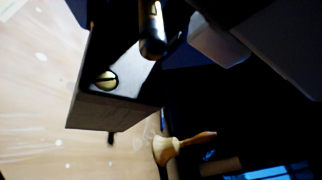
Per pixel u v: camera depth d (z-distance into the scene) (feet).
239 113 6.950
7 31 0.543
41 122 0.531
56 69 0.672
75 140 0.620
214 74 6.319
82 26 0.205
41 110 0.547
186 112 2.586
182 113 2.310
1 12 0.541
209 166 1.450
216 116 7.413
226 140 6.733
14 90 0.494
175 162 1.443
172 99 2.136
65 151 0.565
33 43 0.621
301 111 5.849
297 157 5.332
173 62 0.220
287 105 6.164
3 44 0.515
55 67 0.671
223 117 7.228
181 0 9.457
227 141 6.695
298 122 5.751
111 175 0.712
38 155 0.483
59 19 0.810
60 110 0.613
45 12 0.741
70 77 0.725
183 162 1.576
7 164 0.401
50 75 0.634
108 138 0.791
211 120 7.450
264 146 5.961
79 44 0.877
